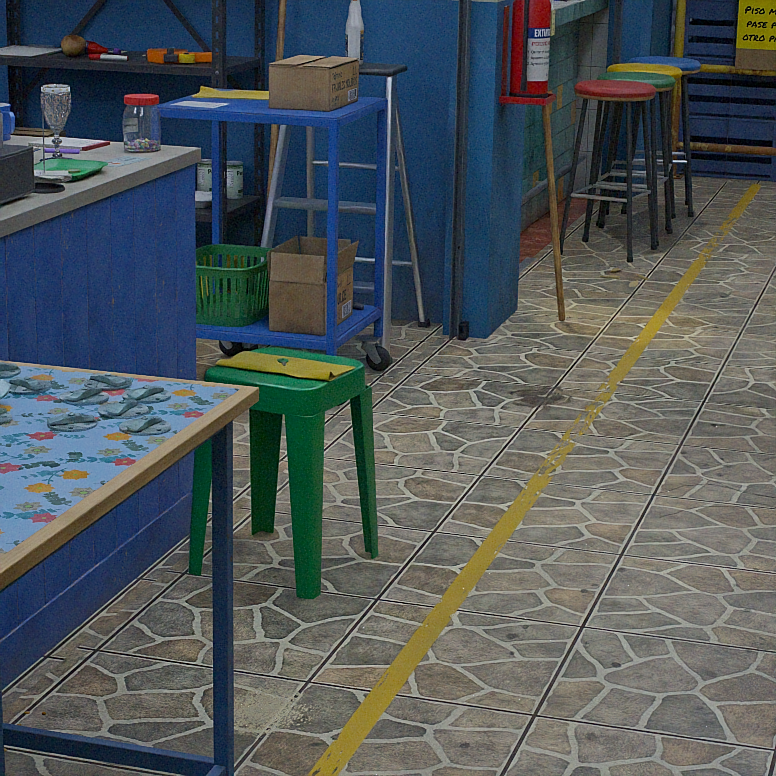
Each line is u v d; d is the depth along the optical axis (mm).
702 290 7112
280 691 3665
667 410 5570
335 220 5368
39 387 2738
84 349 3862
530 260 7559
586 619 4040
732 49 9426
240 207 6380
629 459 5113
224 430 2767
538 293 7008
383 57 6358
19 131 6507
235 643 3883
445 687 3699
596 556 4404
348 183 6506
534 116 8117
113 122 6704
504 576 4271
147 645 3864
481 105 6147
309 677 3731
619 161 8465
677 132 9526
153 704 3599
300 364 4211
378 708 3601
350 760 3394
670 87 7818
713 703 3651
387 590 4177
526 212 8150
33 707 3575
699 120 9562
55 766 3347
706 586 4235
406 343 6263
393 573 4276
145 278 4120
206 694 3646
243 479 4888
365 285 5991
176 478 4399
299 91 5415
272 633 3936
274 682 3705
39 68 6735
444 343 6272
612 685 3722
